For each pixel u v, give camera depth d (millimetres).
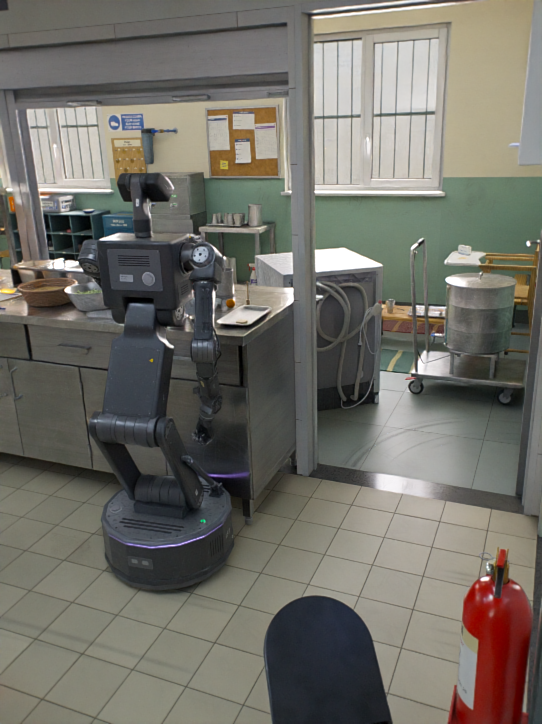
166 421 2284
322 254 4279
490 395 4255
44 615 2471
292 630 1759
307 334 3127
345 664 1708
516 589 1497
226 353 2673
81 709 2069
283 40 2803
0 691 2148
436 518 2974
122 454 2533
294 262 3013
